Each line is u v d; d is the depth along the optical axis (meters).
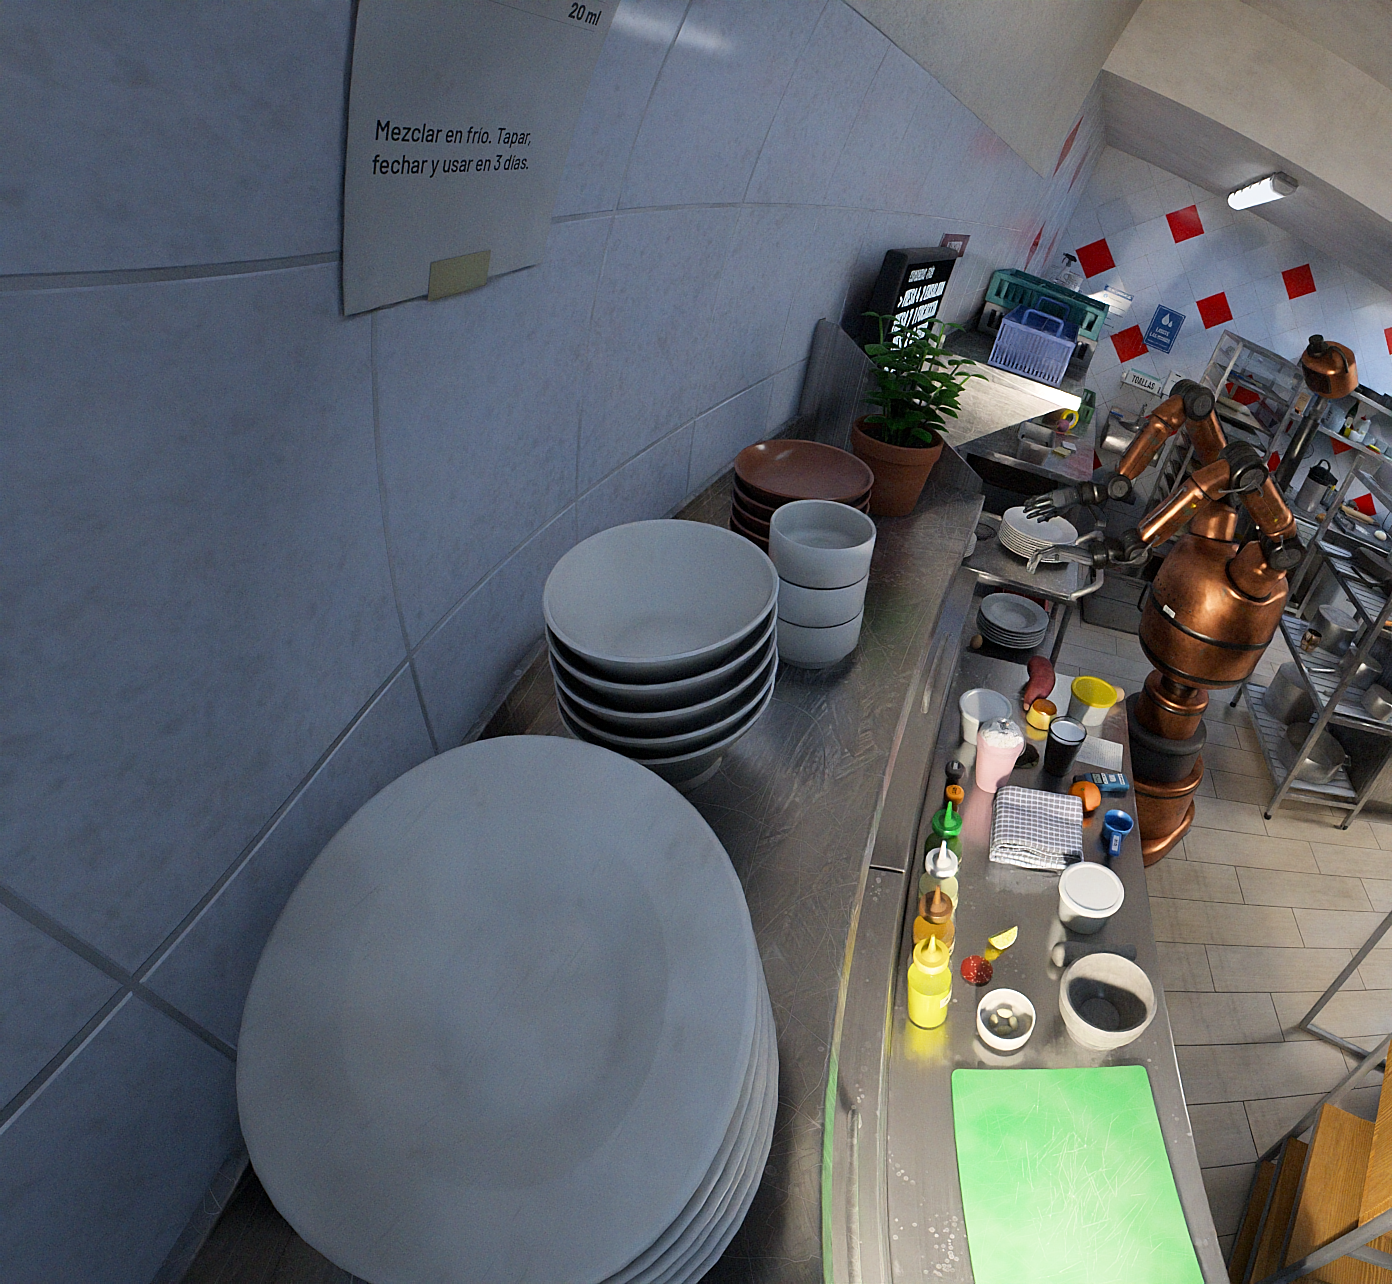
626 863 0.171
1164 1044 0.984
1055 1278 0.598
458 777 0.110
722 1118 0.133
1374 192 2.157
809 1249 0.171
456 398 0.093
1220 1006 2.077
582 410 0.217
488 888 0.114
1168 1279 0.669
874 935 0.640
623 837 0.175
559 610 0.190
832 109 0.353
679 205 0.224
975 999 0.862
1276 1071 1.975
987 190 1.117
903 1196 0.581
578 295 0.164
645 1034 0.139
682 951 0.167
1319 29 1.598
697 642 0.286
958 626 1.175
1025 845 1.081
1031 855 1.100
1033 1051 0.852
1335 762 3.320
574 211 0.123
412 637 0.097
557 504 0.220
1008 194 1.342
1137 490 4.468
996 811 1.104
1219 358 4.108
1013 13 0.612
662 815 0.192
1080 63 1.242
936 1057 0.756
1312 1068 2.052
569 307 0.161
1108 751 1.490
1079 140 1.999
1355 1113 1.979
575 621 0.206
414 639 0.099
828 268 0.552
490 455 0.135
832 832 0.347
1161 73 1.636
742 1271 0.141
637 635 0.255
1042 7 0.704
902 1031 0.753
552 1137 0.084
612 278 0.191
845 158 0.441
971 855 1.062
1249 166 2.333
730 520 0.440
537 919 0.132
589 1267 0.059
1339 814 3.345
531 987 0.114
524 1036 0.099
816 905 0.305
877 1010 0.576
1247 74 1.731
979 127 0.820
